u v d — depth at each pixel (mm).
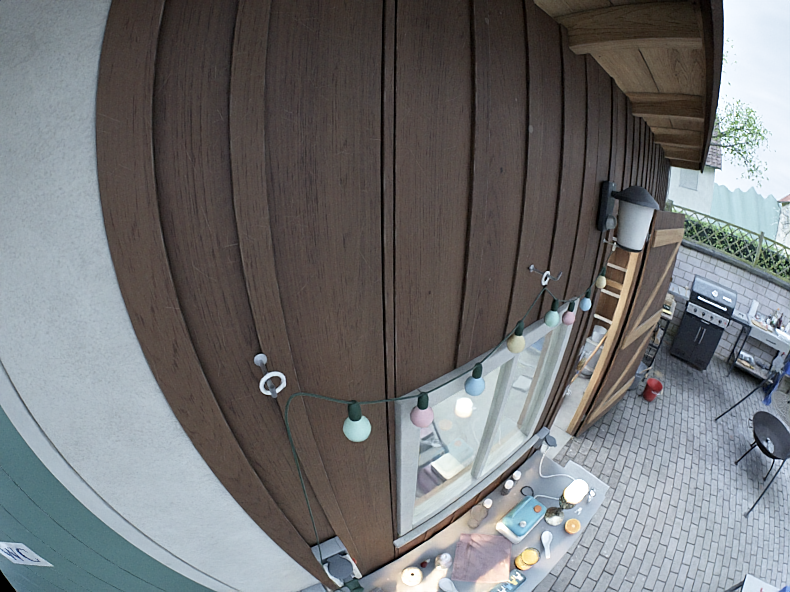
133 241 174
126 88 125
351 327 358
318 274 310
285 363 309
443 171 361
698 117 561
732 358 2451
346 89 254
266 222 251
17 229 91
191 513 275
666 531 1026
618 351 1725
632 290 1572
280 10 180
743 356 2163
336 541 494
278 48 199
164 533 248
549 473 1122
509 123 402
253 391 302
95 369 172
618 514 1331
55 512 115
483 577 700
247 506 327
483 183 399
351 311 351
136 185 162
